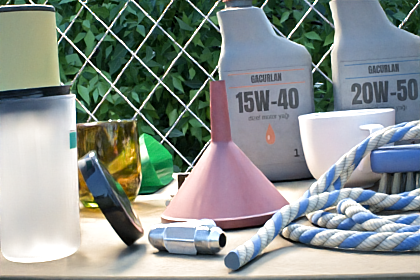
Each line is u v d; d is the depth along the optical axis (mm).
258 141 950
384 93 914
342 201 610
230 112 953
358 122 807
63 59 3801
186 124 4173
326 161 824
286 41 953
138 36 4200
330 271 489
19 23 990
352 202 594
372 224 562
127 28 4162
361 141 809
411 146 740
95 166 598
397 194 723
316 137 827
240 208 667
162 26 4513
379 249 528
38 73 1006
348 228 603
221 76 958
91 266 563
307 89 948
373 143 733
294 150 949
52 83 1027
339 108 928
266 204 678
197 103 4317
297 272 495
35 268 569
